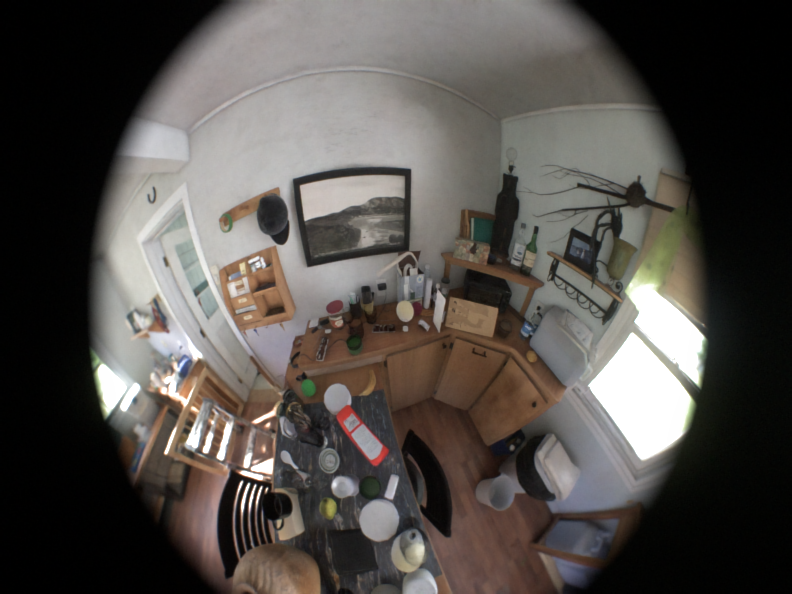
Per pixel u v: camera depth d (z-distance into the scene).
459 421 1.192
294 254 0.686
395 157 0.615
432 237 0.921
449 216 0.881
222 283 0.484
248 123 0.228
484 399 0.944
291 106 0.294
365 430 0.462
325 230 0.656
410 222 0.829
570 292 0.493
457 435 1.083
